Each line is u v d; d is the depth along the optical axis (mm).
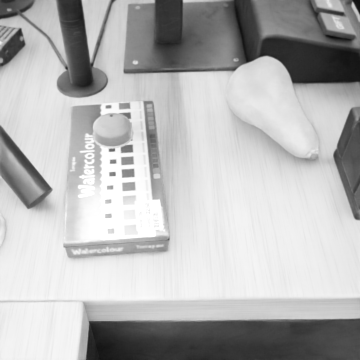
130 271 394
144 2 676
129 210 403
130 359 474
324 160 467
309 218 423
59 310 373
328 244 404
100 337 434
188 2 659
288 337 431
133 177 427
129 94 544
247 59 573
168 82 555
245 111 468
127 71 565
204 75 562
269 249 403
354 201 418
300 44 505
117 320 408
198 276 389
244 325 413
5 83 565
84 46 516
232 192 445
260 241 409
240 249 404
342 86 540
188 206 436
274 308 388
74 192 418
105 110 488
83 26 500
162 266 396
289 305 384
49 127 512
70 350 352
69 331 362
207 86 548
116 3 677
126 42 601
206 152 480
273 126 458
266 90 450
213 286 382
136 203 407
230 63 565
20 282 391
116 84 556
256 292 378
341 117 506
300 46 507
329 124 500
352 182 419
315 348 450
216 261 397
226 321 407
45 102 540
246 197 440
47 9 673
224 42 593
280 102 450
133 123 474
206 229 419
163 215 398
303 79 540
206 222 424
